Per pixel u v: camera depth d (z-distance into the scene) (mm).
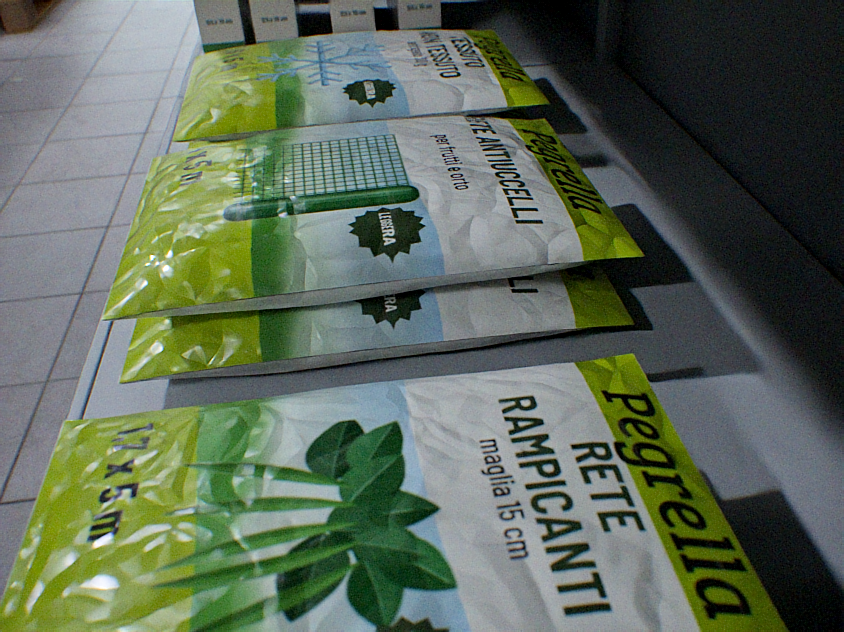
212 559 319
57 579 318
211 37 1108
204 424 386
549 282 557
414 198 544
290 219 528
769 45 690
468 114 784
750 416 500
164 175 609
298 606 300
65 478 370
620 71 1023
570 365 423
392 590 304
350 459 361
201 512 340
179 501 345
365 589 305
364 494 344
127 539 330
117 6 3768
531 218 525
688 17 838
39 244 1926
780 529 429
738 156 765
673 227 695
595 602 296
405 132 638
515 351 565
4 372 1524
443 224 517
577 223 529
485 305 540
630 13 997
